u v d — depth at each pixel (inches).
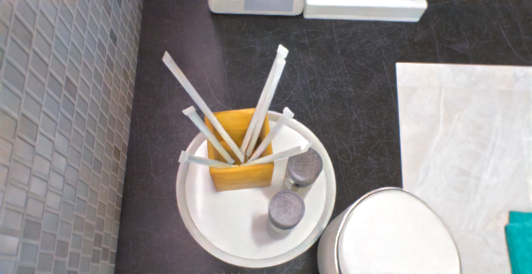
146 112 25.41
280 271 23.23
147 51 26.40
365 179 24.56
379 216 17.56
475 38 26.89
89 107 19.17
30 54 14.12
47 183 15.53
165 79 25.95
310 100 25.72
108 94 21.54
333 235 18.75
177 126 25.22
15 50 13.25
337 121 25.41
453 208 24.12
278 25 26.95
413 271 17.06
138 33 26.50
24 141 13.91
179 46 26.51
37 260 14.97
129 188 24.27
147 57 26.30
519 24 27.17
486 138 25.17
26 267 14.26
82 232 18.81
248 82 25.97
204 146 24.57
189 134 25.10
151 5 27.20
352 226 17.66
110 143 22.05
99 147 20.53
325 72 26.19
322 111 25.56
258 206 23.75
